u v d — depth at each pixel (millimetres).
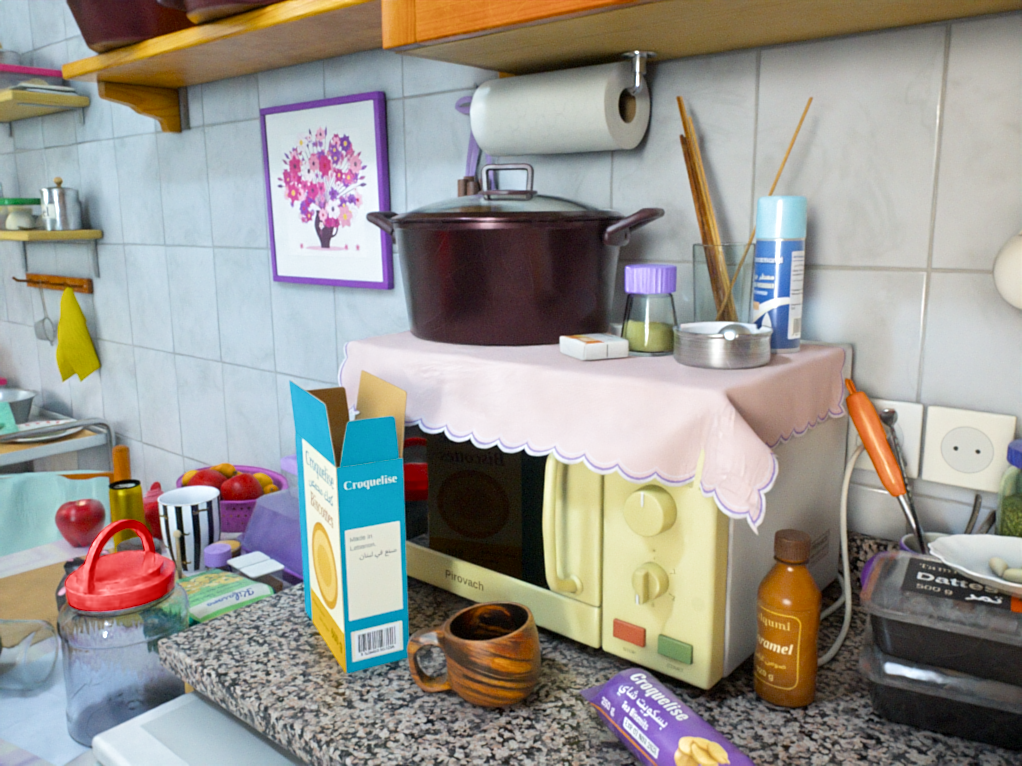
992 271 873
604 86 1007
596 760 683
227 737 802
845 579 907
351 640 813
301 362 1677
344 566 797
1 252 2607
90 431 2308
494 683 738
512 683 742
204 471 1629
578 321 958
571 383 792
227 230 1779
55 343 2443
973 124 864
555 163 1208
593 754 691
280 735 750
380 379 869
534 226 901
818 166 970
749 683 791
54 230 2082
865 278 955
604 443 756
